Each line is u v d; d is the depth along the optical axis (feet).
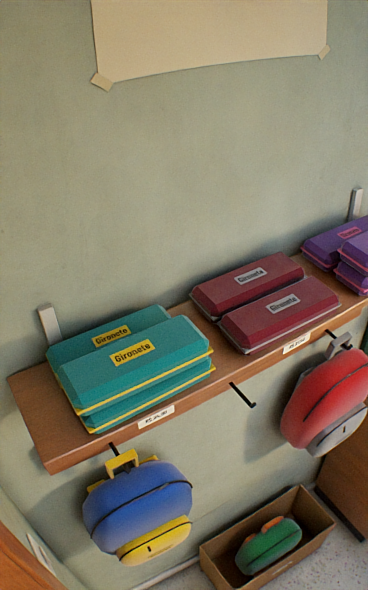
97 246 2.314
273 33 2.108
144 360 2.063
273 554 5.064
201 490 4.607
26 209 1.994
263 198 2.742
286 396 4.371
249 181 2.608
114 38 1.744
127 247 2.417
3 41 1.518
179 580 5.792
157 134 2.135
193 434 3.833
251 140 2.448
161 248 2.543
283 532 5.192
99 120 1.941
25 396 2.290
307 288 2.618
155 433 3.521
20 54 1.587
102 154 2.046
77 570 4.333
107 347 2.133
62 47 1.660
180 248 2.616
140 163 2.178
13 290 2.184
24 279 2.186
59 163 1.958
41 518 3.404
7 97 1.664
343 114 2.700
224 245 2.787
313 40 2.252
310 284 2.644
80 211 2.152
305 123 2.580
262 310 2.496
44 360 2.532
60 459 2.023
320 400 3.727
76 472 3.281
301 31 2.180
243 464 4.774
